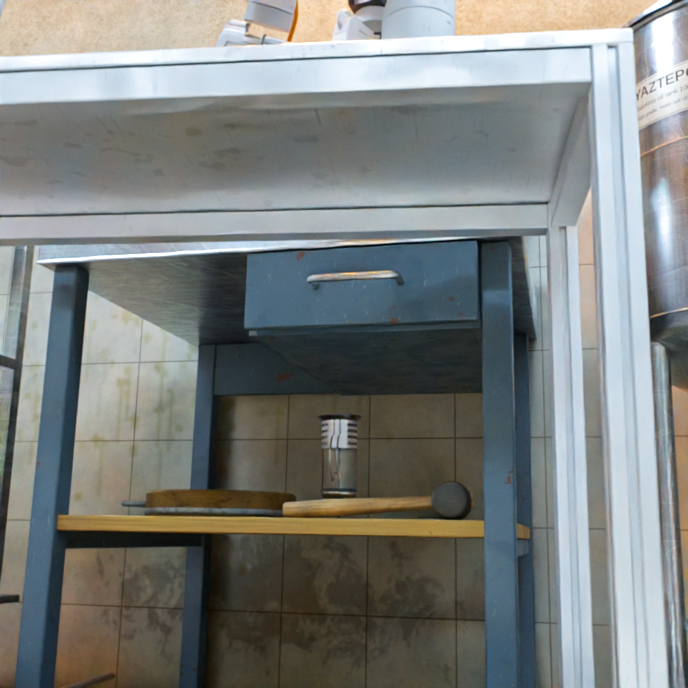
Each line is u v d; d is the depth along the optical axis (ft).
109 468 7.145
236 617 6.641
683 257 4.761
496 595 4.049
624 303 2.640
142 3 8.081
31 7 8.370
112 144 3.597
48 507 4.667
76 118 3.377
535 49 2.845
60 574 4.687
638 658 2.423
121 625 6.837
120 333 7.386
